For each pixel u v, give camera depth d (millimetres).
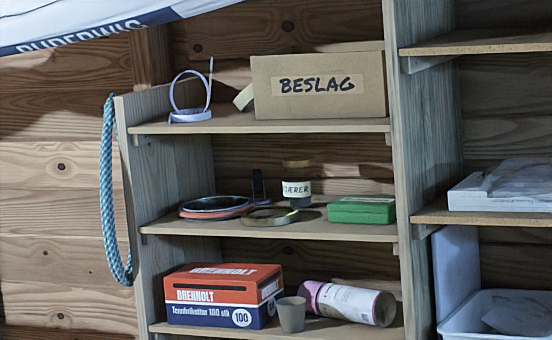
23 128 3031
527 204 2108
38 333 3133
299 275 2645
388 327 2315
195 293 2408
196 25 2641
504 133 2385
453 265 2299
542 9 2307
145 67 2716
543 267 2401
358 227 2260
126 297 2989
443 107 2319
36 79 2986
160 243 2493
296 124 2239
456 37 2227
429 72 2252
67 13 2293
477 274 2426
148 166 2453
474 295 2380
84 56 2911
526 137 2367
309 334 2313
